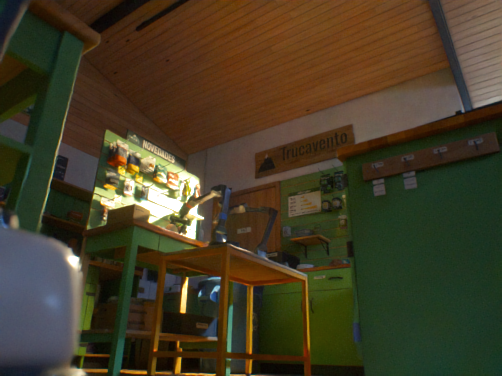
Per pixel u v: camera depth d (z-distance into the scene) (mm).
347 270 3398
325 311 3386
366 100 4511
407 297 1313
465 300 1215
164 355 2030
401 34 3887
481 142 1332
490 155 1315
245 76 4630
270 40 4195
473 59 3962
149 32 4379
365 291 1399
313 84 4551
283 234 4425
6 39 571
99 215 2605
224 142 5623
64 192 4191
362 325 1365
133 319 2237
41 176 837
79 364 3398
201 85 4857
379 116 4344
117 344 2022
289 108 4907
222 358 1845
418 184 1420
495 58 3913
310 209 4418
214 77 4722
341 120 4614
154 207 3012
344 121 4585
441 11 3555
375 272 1401
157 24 4281
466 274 1237
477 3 3532
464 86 4052
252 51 4342
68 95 934
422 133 1445
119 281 4227
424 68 4138
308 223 4374
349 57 4191
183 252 2206
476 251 1243
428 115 4023
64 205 4179
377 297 1368
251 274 2719
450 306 1233
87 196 4279
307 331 2591
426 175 1415
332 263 3741
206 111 5196
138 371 3118
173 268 2961
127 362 3761
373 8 3732
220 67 4590
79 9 4146
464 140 1367
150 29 4347
